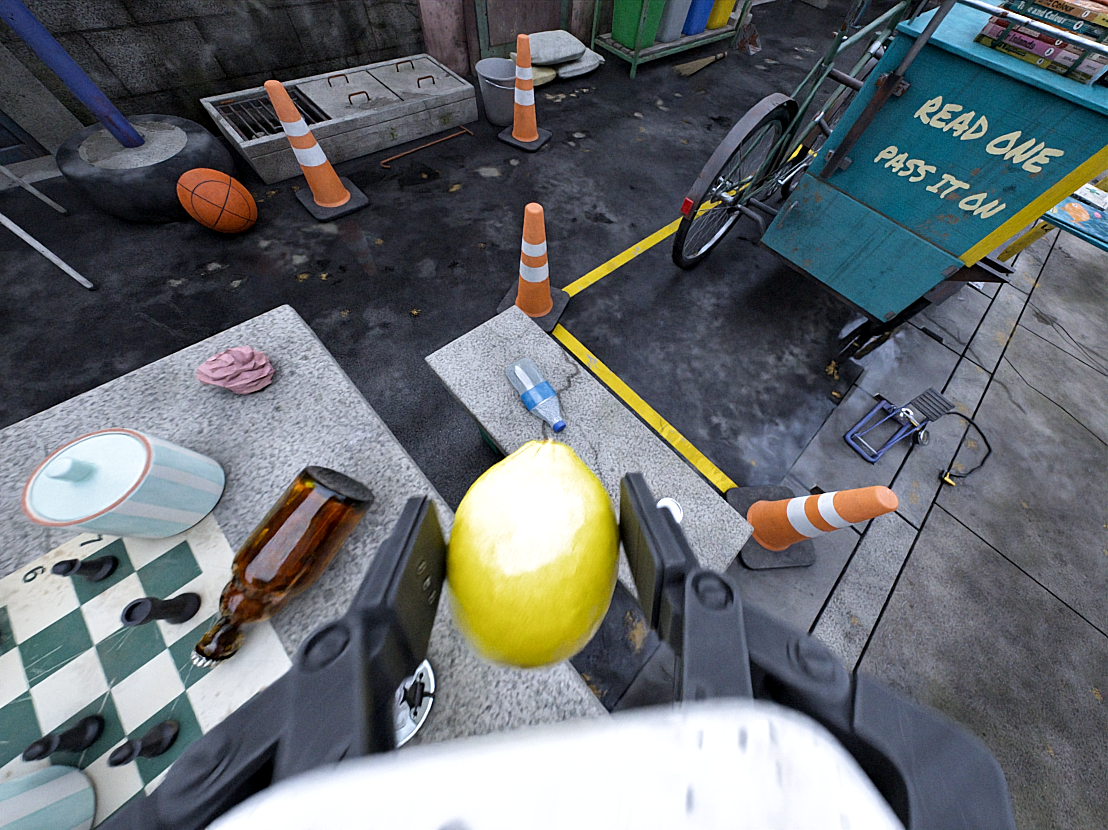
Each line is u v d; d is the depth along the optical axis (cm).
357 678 6.6
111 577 35.9
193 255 146.6
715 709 5.5
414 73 205.8
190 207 137.1
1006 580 118.8
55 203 144.9
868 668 102.3
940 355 166.1
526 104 196.4
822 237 126.5
